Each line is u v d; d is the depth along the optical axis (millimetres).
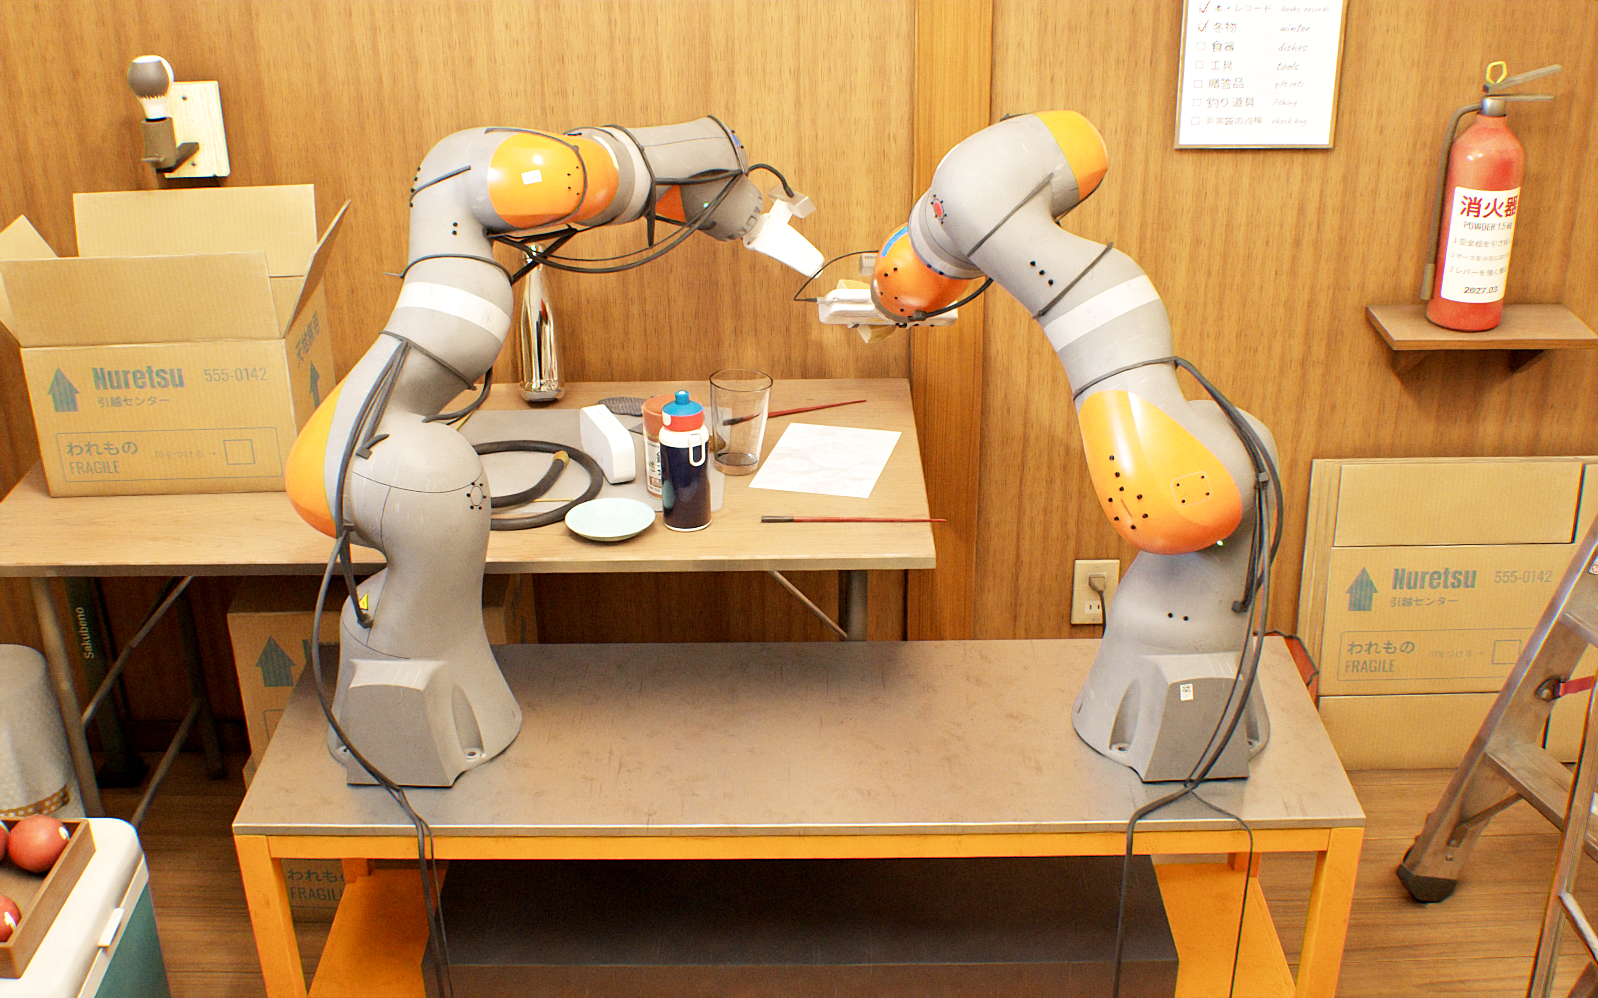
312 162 2881
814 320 2997
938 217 2185
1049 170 2145
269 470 2625
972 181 2137
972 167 2140
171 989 2768
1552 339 2828
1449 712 3214
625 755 2283
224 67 2812
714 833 2151
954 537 3156
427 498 2104
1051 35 2785
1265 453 2078
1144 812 2147
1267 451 2130
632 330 3007
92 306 2494
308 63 2809
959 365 3013
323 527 2162
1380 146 2858
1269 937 2536
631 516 2538
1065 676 2436
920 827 2144
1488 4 2754
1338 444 3091
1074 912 2425
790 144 2865
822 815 2161
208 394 2569
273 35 2789
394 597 2170
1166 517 2069
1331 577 3132
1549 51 2785
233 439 2602
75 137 2862
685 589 3224
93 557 2462
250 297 2494
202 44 2795
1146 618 2196
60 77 2818
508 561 2442
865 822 2147
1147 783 2207
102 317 2505
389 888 2653
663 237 2935
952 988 2356
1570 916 2106
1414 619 3156
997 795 2191
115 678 2788
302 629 2640
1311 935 2227
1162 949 2352
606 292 2977
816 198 2904
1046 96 2828
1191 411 2101
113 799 3233
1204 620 2179
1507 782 2742
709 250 2944
